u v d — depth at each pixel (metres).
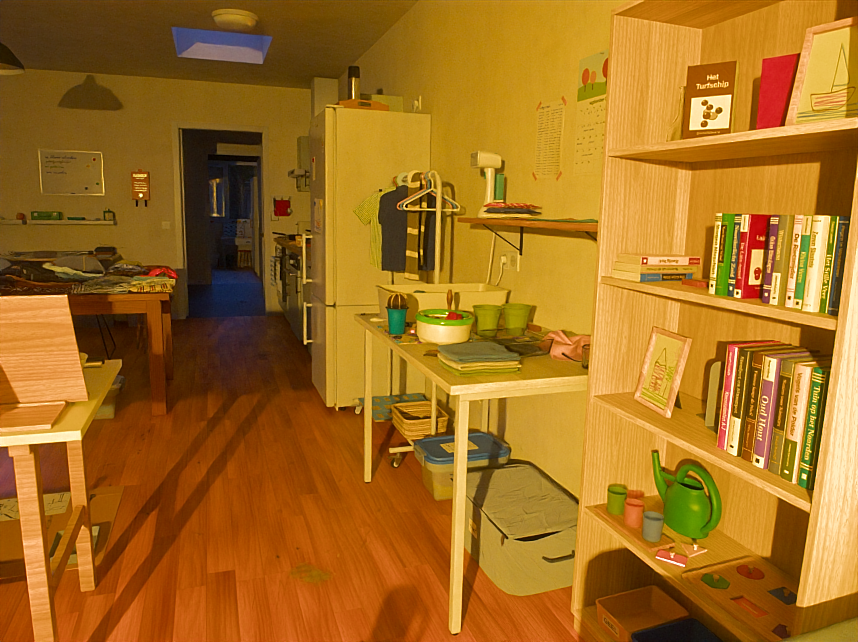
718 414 1.596
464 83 3.273
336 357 3.822
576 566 1.842
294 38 4.862
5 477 2.826
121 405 3.905
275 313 7.266
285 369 4.883
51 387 1.497
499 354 1.789
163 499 2.669
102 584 2.050
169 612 1.920
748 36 1.529
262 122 6.867
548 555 2.064
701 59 1.681
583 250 2.281
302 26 4.533
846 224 1.064
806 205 1.398
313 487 2.829
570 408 2.402
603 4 2.106
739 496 1.610
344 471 3.012
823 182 1.355
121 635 1.806
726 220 1.313
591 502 1.814
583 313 2.296
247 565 2.193
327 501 2.697
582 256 2.289
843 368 1.036
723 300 1.283
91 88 6.257
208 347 5.575
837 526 1.102
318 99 6.337
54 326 1.398
